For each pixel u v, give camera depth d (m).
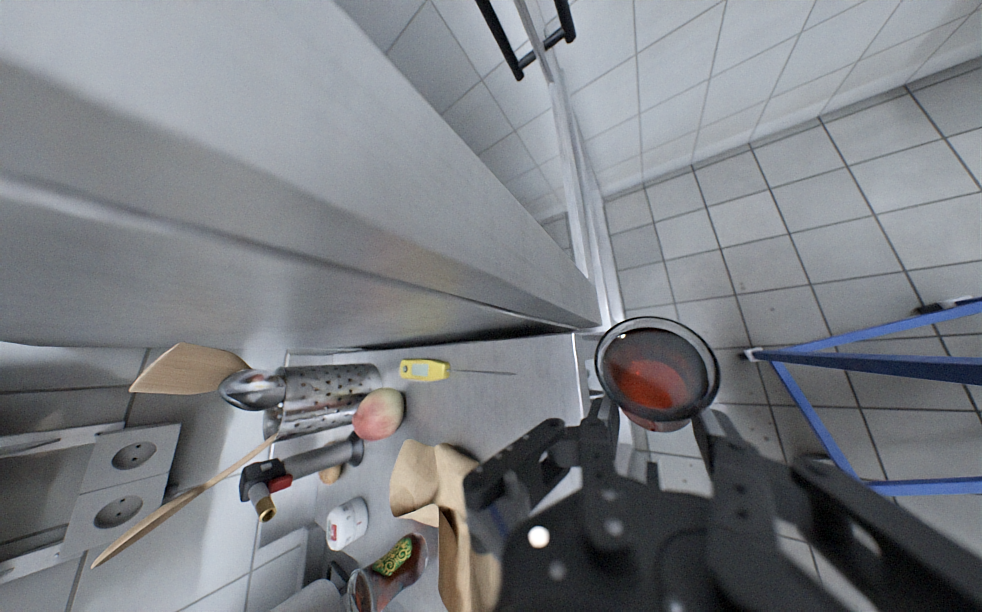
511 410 0.287
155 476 0.341
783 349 0.607
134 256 0.068
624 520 0.054
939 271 0.590
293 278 0.095
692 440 0.816
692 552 0.052
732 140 0.879
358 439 0.455
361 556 0.395
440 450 0.289
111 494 0.308
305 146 0.052
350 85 0.064
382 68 0.076
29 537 0.274
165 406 0.385
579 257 0.356
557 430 0.107
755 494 0.057
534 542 0.059
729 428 0.097
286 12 0.053
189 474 0.392
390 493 0.290
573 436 0.108
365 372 0.447
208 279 0.090
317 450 0.408
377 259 0.087
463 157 0.110
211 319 0.168
